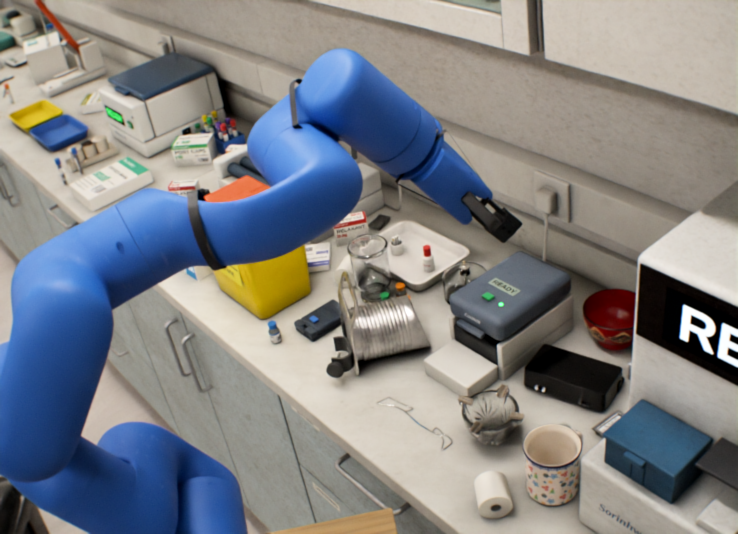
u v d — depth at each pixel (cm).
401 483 130.6
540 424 136.4
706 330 95.9
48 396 68.8
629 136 142.3
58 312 67.2
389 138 80.7
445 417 140.9
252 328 168.2
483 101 167.8
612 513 111.3
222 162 209.1
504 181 166.7
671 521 101.8
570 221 157.0
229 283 173.3
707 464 99.0
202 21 248.0
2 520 190.6
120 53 309.2
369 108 77.5
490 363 145.0
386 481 134.3
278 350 161.5
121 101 236.1
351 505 160.1
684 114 130.9
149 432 93.6
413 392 146.9
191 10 250.3
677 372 103.5
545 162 159.0
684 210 139.5
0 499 193.8
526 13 103.2
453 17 114.0
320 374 154.2
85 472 81.2
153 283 77.1
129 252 73.9
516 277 147.9
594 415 136.1
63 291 67.5
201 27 250.4
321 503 174.8
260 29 223.4
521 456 131.5
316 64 78.7
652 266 98.7
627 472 107.0
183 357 207.2
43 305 67.0
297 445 168.4
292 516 198.5
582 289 163.2
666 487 102.0
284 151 76.6
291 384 153.1
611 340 143.8
